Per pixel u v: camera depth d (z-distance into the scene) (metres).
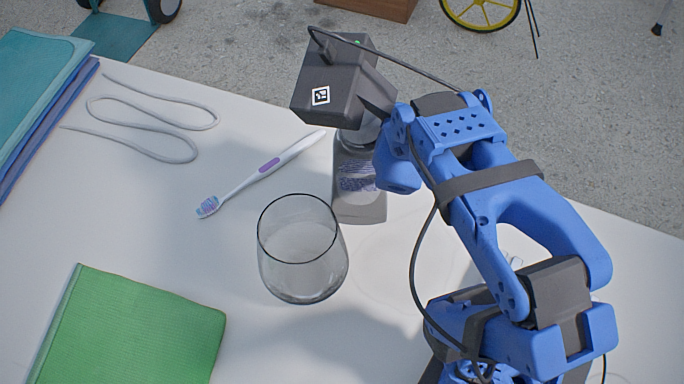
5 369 0.444
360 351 0.471
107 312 0.476
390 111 0.373
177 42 1.820
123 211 0.556
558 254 0.239
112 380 0.440
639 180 1.466
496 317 0.252
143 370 0.446
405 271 0.517
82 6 1.894
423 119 0.286
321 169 0.588
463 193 0.255
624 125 1.594
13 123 0.572
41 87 0.608
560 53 1.790
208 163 0.594
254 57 1.761
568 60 1.769
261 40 1.813
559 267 0.215
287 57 1.758
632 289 0.499
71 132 0.625
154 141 0.613
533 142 1.547
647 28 1.918
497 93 1.663
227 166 0.591
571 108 1.632
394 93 0.375
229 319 0.488
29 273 0.509
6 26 1.965
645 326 0.474
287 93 1.660
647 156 1.521
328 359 0.466
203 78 1.706
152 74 0.682
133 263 0.520
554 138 1.557
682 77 1.750
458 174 0.265
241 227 0.546
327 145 0.607
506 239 0.536
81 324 0.469
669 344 0.460
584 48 1.813
